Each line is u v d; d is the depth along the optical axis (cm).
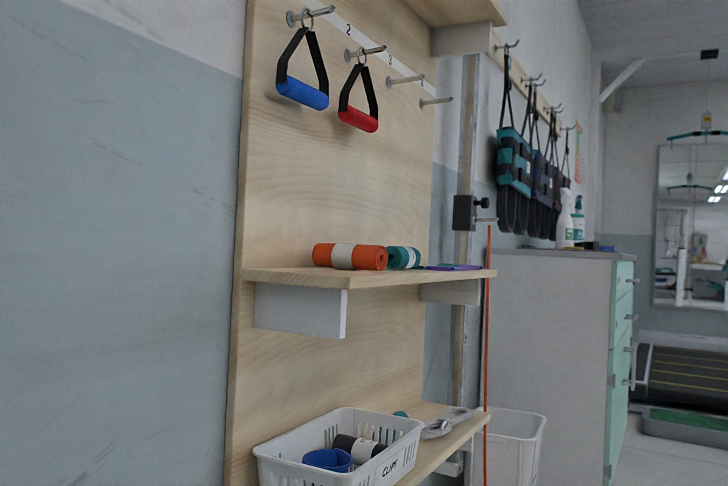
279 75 84.9
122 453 68.1
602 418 179.0
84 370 63.3
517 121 237.1
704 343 448.4
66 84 60.2
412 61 135.2
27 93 56.6
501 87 213.0
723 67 478.6
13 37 55.2
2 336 55.3
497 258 196.3
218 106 80.5
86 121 62.4
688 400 296.5
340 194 107.7
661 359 395.7
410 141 135.8
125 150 67.0
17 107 55.8
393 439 110.1
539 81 273.3
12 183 55.6
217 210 81.0
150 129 70.1
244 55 84.5
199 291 78.5
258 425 88.2
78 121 61.6
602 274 180.4
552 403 186.2
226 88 81.8
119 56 65.8
